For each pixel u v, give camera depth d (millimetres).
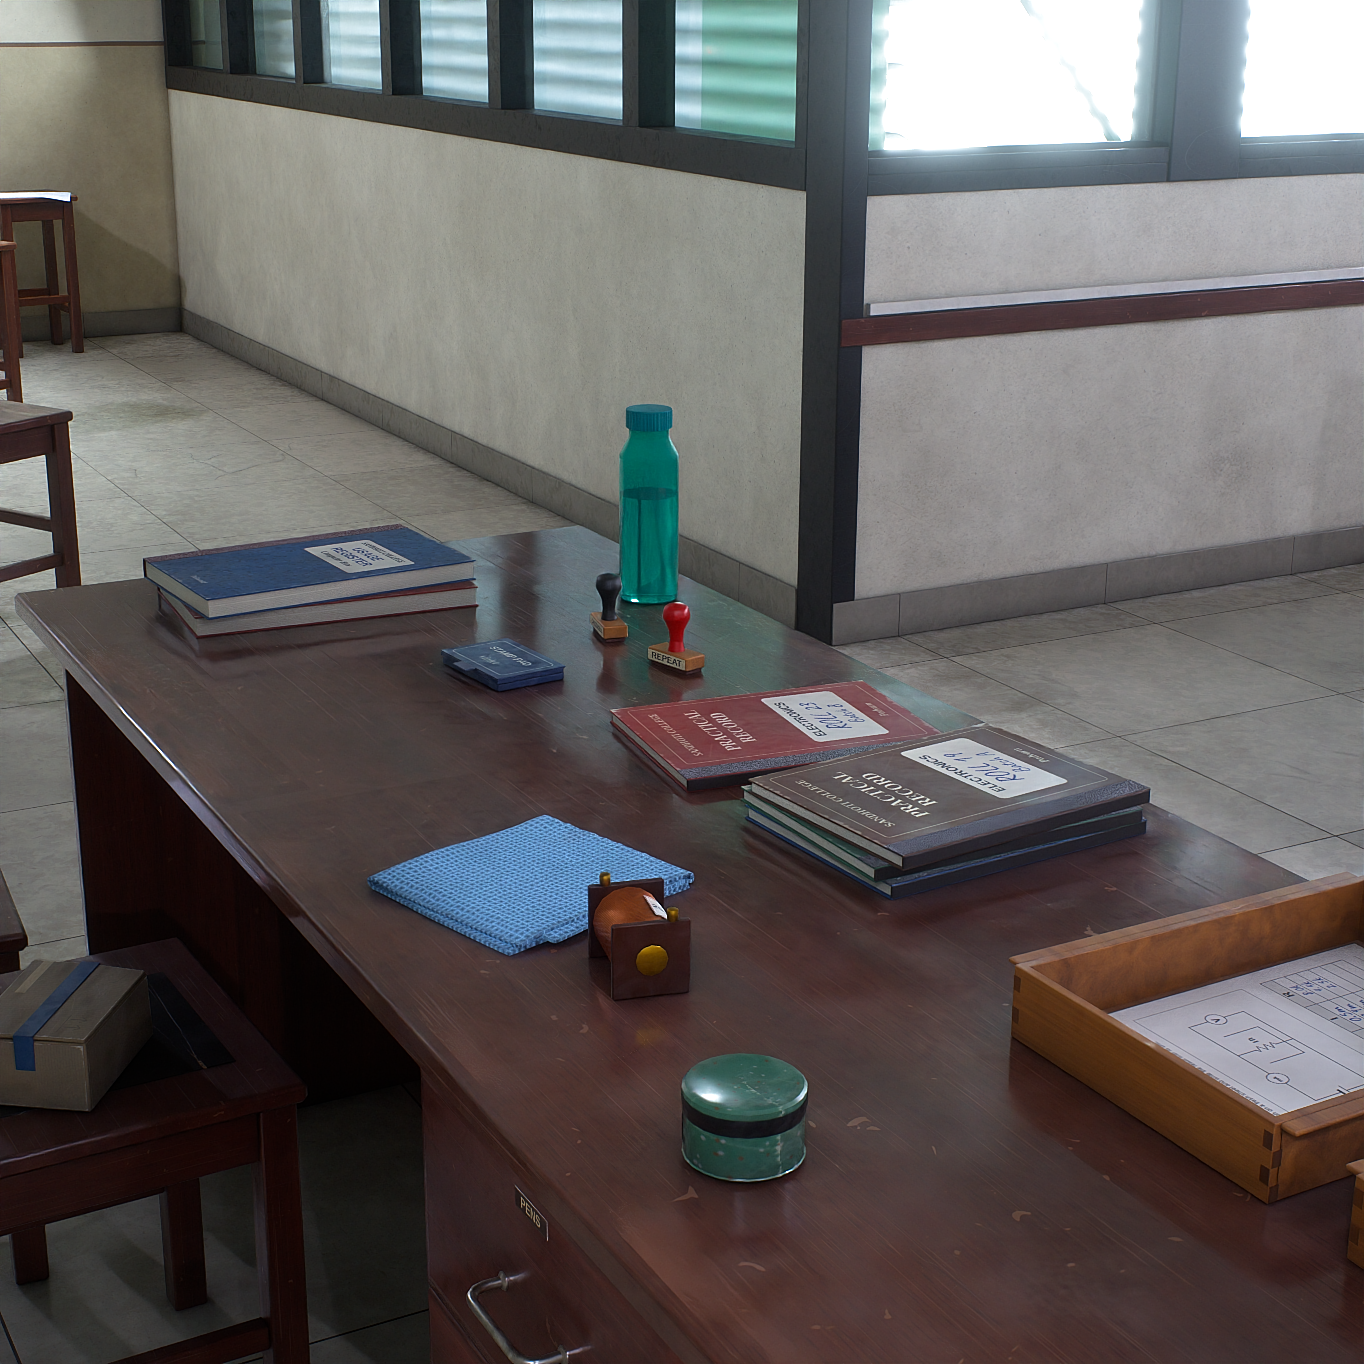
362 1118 2898
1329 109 6741
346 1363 2386
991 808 1823
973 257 4866
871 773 1902
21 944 2400
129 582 2636
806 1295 1215
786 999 1568
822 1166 1347
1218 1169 1341
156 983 2279
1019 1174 1340
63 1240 2615
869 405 4842
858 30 4564
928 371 4892
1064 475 5157
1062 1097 1432
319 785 1978
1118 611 5247
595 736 2109
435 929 1680
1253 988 1569
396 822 1892
